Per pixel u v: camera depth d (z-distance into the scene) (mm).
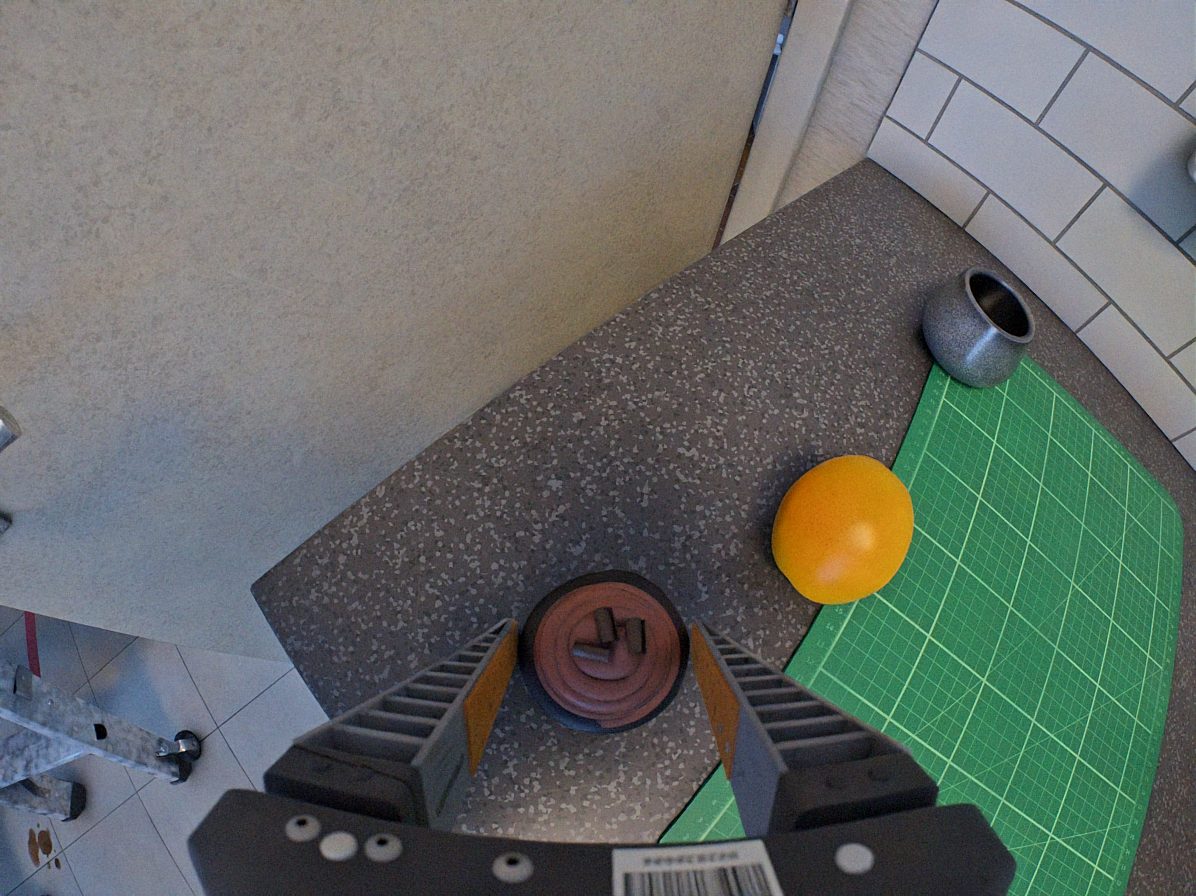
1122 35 185
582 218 441
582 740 204
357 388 395
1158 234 237
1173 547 249
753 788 95
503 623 188
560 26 261
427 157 281
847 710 208
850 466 202
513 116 300
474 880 55
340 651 213
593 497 254
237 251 232
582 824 187
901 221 377
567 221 430
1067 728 196
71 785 745
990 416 288
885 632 225
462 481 254
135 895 687
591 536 245
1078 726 196
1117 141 228
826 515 194
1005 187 326
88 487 240
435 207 318
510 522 246
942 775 191
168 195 180
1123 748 187
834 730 100
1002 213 343
